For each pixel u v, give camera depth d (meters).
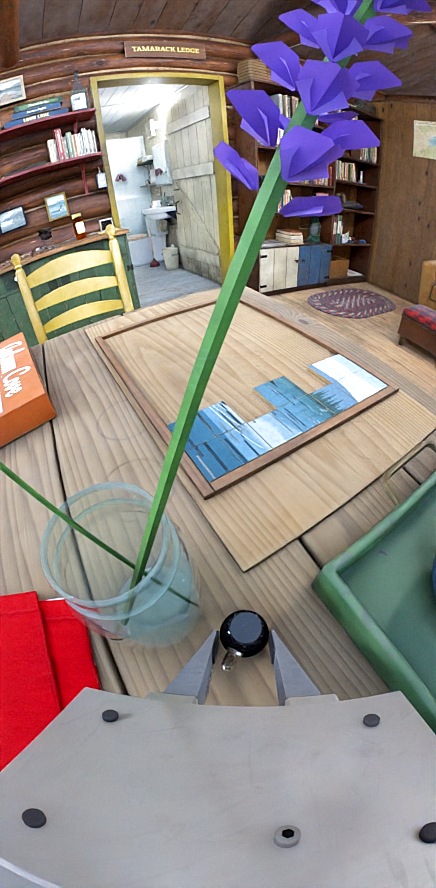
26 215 1.484
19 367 0.428
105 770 0.055
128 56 0.832
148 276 3.326
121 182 3.130
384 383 0.381
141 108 2.093
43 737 0.064
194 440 0.334
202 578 0.244
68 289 0.945
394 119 1.363
